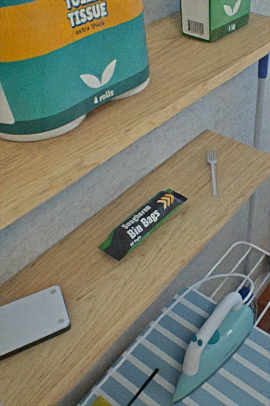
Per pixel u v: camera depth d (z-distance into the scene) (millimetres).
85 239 748
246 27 728
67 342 596
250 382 969
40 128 429
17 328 592
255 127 1180
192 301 1132
